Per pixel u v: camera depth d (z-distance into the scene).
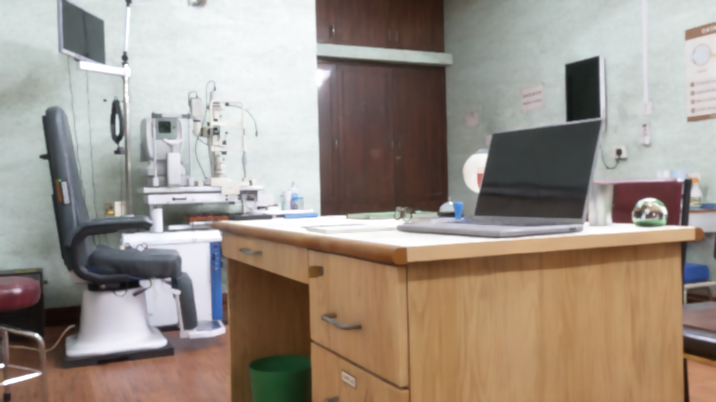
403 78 6.669
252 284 2.306
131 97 4.541
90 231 3.289
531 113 5.667
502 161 1.539
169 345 3.519
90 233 3.290
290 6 5.025
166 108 4.640
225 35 4.815
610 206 1.476
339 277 1.327
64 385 2.957
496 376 1.185
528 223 1.344
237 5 4.852
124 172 4.523
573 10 5.180
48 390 2.886
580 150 1.348
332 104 6.342
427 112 6.789
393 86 6.621
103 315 3.428
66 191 3.327
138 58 4.560
